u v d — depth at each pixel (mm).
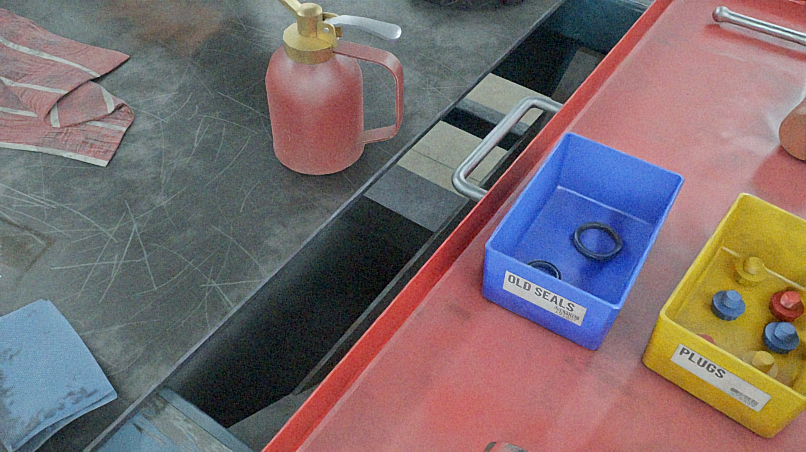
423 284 521
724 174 636
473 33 763
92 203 579
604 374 495
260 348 1068
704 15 817
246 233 562
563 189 610
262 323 1098
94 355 484
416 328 516
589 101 700
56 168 606
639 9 829
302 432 448
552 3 809
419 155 2103
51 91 652
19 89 657
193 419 466
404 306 507
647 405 479
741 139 670
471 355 502
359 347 466
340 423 465
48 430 438
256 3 792
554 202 600
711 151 657
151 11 775
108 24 756
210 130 644
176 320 505
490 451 374
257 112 664
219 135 640
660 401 482
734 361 434
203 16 771
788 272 545
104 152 619
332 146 588
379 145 637
